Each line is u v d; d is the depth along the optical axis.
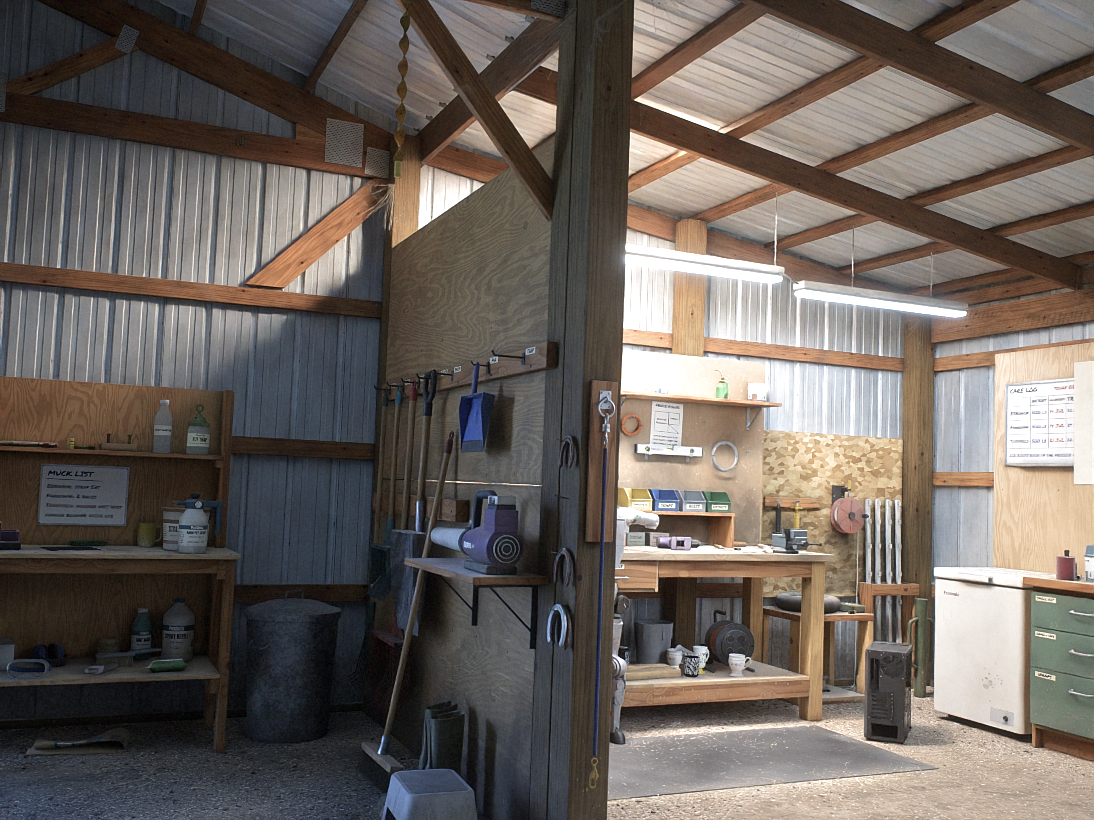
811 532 6.749
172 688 5.215
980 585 5.701
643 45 4.467
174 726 5.068
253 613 4.871
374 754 4.242
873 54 3.858
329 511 5.585
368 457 5.625
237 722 5.192
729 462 6.363
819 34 3.786
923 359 7.036
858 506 6.743
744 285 6.703
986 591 5.661
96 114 5.157
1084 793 4.507
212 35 5.440
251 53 5.514
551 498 3.516
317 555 5.535
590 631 3.320
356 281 5.688
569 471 3.402
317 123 5.597
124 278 5.174
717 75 4.618
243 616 5.366
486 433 3.891
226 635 4.648
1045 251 6.048
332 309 5.583
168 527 4.793
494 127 3.591
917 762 4.916
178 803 3.900
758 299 6.744
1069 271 6.019
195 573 4.609
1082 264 6.038
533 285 3.778
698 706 6.016
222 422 5.111
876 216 5.466
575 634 3.299
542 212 3.679
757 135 5.162
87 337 5.131
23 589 4.796
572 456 3.344
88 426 4.937
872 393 7.078
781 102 4.700
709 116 5.043
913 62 3.925
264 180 5.521
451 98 5.357
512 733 3.695
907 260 6.494
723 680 5.522
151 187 5.286
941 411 7.044
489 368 4.021
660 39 4.405
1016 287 6.490
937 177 5.298
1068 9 3.687
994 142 4.830
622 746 5.003
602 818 3.307
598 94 3.422
